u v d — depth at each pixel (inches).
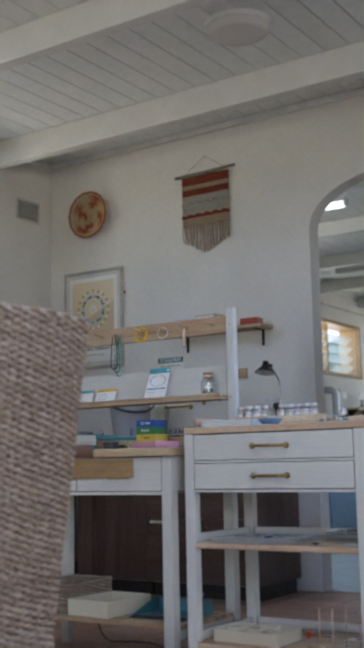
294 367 230.45
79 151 269.75
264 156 241.58
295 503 222.94
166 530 134.15
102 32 181.47
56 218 278.29
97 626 178.71
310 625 138.06
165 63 212.17
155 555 219.57
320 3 186.14
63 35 185.50
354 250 357.13
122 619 140.39
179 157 256.22
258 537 134.35
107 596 153.16
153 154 261.18
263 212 239.95
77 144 244.11
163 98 230.36
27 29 191.13
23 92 226.89
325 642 124.22
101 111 239.88
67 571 163.85
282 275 235.00
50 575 66.29
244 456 128.47
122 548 224.88
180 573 215.34
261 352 235.90
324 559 221.95
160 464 136.06
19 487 62.48
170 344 251.21
